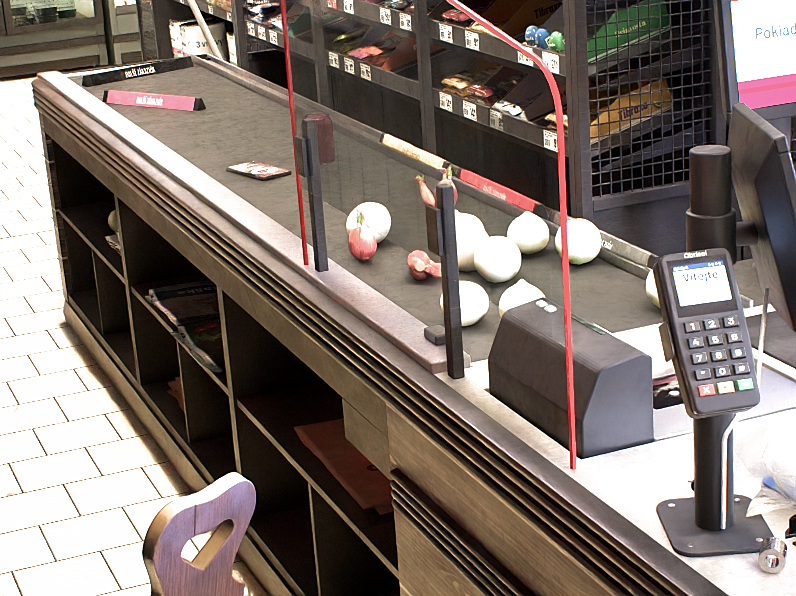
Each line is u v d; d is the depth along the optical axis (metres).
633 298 2.804
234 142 4.249
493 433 2.269
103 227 5.176
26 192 7.466
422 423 2.497
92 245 4.990
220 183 3.739
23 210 7.143
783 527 1.942
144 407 4.580
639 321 2.689
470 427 2.308
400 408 2.568
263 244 3.253
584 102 3.236
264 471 3.728
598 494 2.064
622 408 2.184
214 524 1.825
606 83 3.290
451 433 2.394
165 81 5.206
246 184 3.796
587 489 2.071
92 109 4.723
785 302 1.804
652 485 2.079
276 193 3.693
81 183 5.457
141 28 9.252
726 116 2.696
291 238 3.247
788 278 1.784
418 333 2.647
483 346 2.626
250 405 3.609
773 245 1.778
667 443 2.201
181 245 3.836
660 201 3.374
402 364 2.558
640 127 3.312
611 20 3.333
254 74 5.431
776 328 2.605
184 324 4.113
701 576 1.833
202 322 4.118
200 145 4.243
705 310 1.769
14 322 5.623
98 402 4.828
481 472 2.309
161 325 4.608
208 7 8.087
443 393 2.427
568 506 2.047
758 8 2.679
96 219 5.279
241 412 3.668
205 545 1.866
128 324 5.111
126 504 4.124
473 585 2.456
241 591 1.934
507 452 2.208
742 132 1.837
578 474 2.126
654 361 2.501
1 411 4.813
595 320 2.709
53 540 3.954
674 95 3.511
